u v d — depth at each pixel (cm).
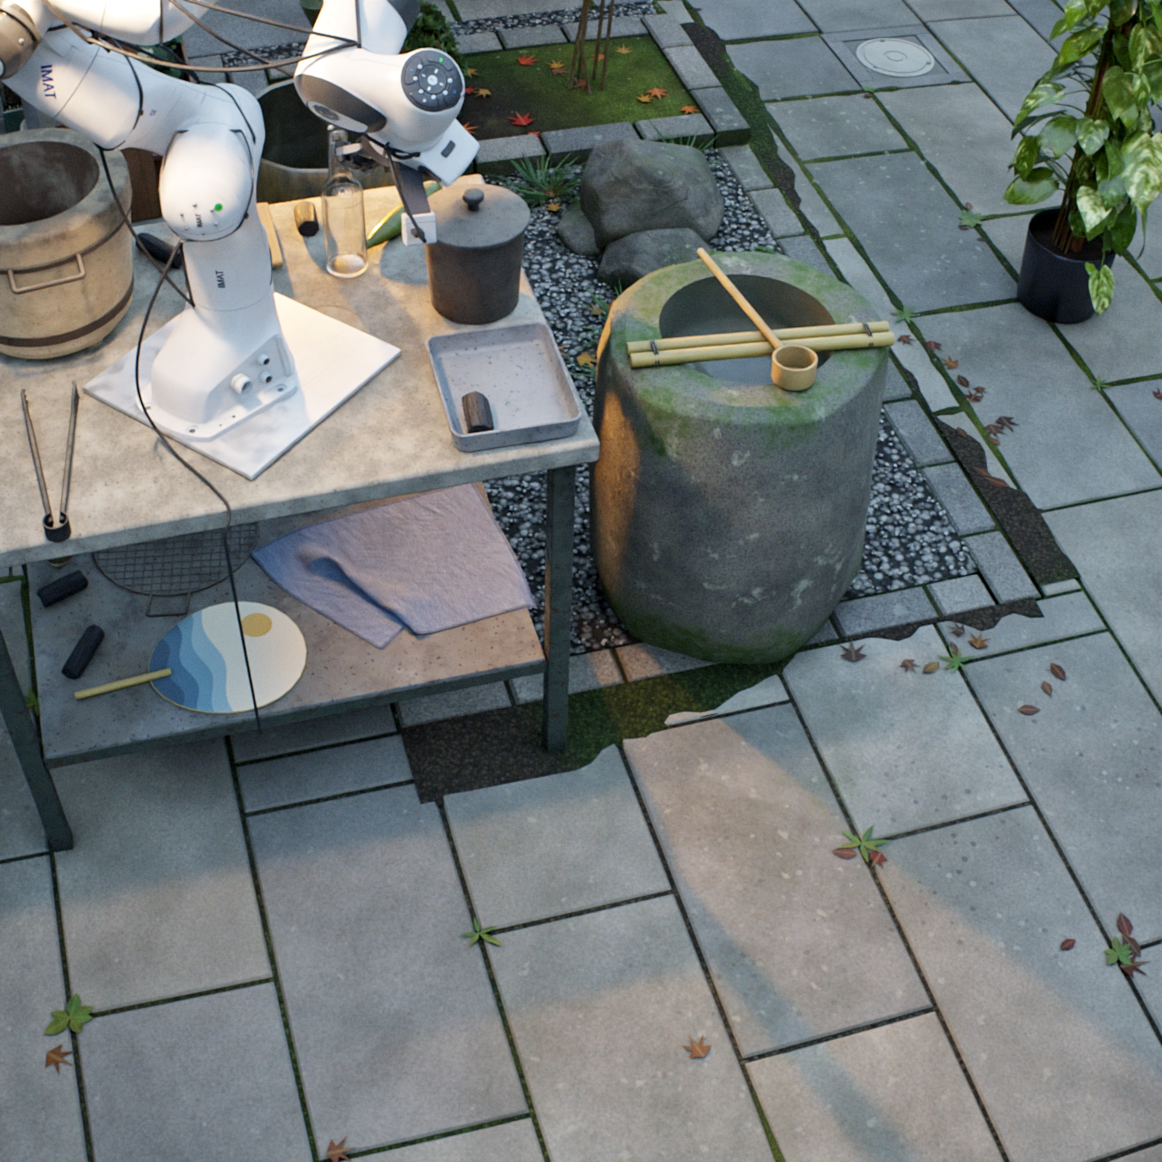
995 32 438.3
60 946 240.8
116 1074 226.5
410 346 230.7
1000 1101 227.8
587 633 286.6
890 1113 226.4
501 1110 225.5
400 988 238.2
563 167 384.1
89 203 213.0
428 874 251.9
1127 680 282.0
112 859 251.2
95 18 171.7
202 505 208.3
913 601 293.6
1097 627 290.4
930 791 265.2
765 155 389.4
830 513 257.3
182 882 249.0
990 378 336.1
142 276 240.5
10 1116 220.8
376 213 252.5
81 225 210.4
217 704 242.7
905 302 352.4
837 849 256.7
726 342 249.8
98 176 220.0
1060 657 285.3
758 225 370.6
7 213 227.0
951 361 339.0
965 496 312.2
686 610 269.5
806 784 265.4
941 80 418.5
